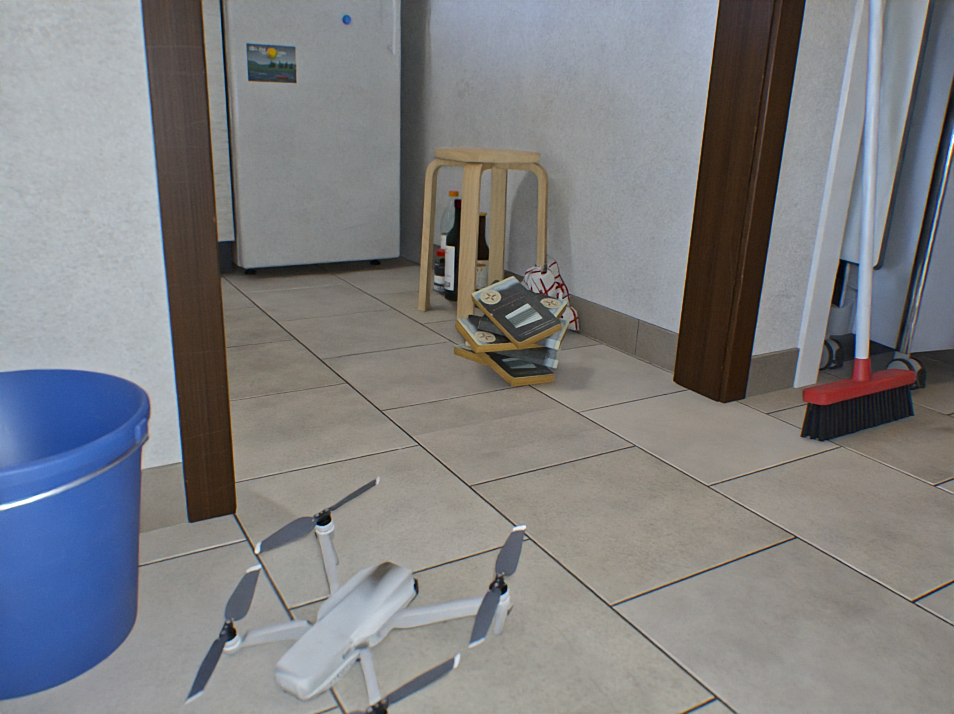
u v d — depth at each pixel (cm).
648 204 178.7
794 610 93.9
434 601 93.1
